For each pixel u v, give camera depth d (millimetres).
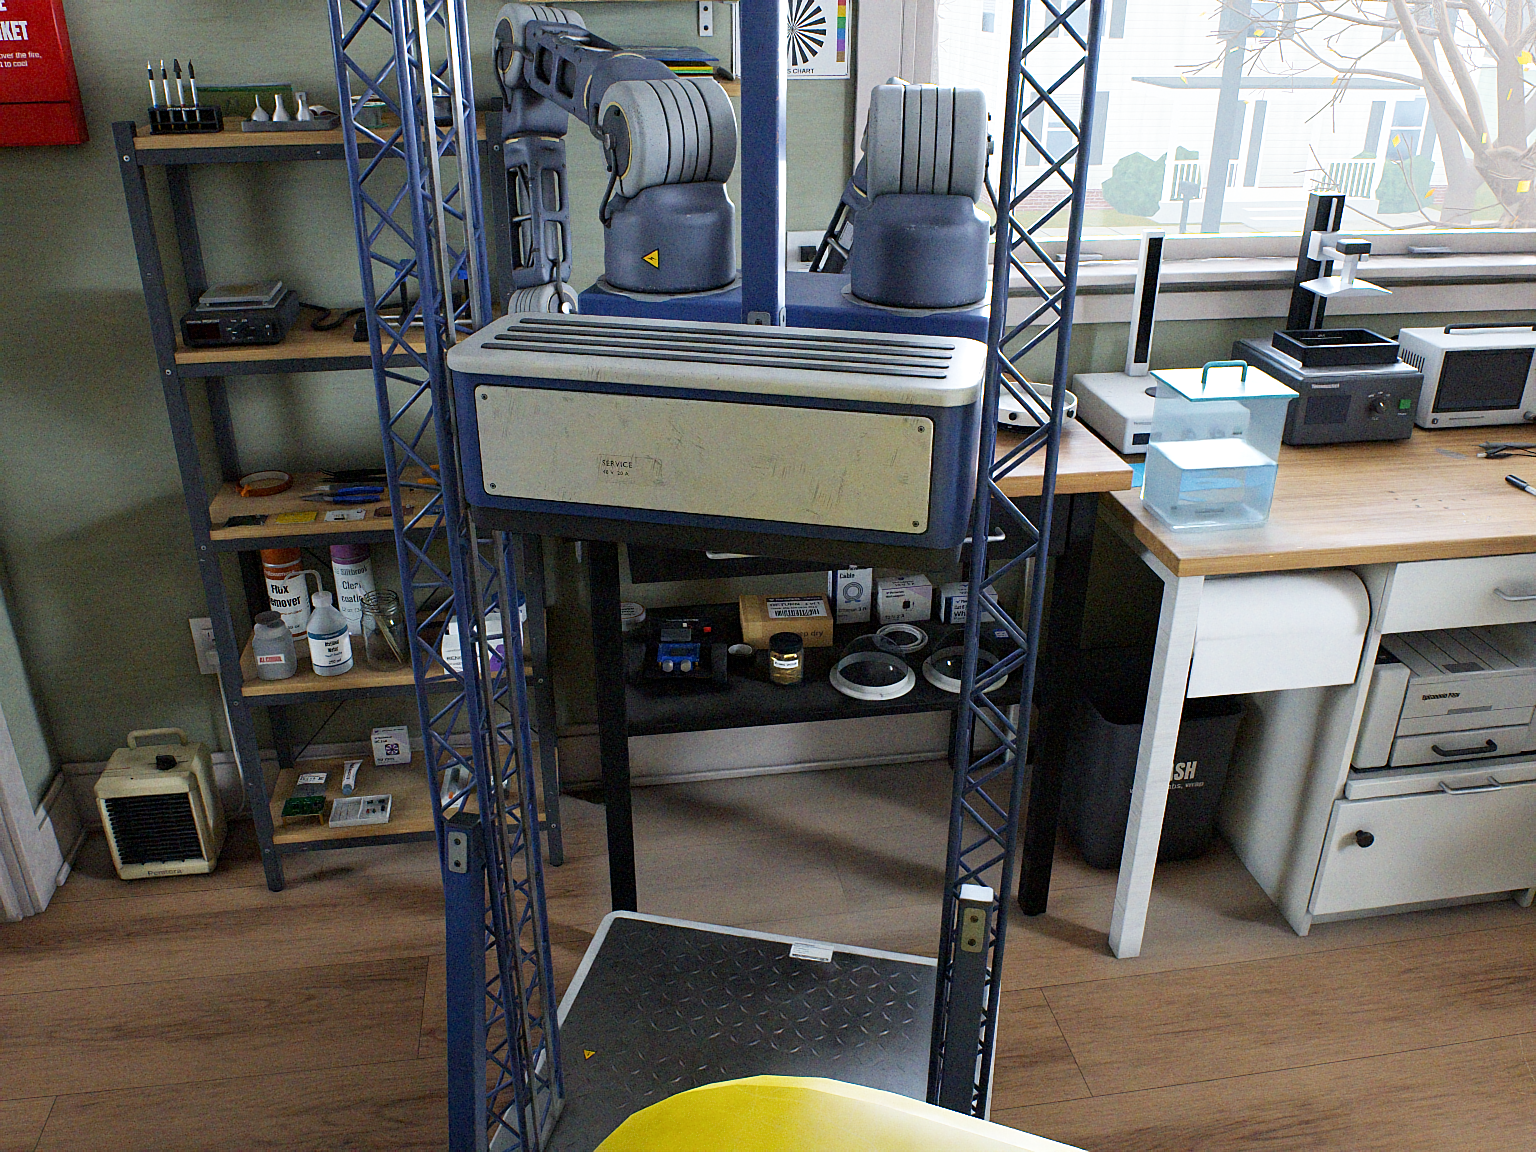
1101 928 2167
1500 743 2051
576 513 1092
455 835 1275
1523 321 2431
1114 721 2463
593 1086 1629
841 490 1026
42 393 2056
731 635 2210
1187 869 2308
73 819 2342
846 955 1849
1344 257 2089
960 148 1214
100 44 1854
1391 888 2106
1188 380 1793
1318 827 2068
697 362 1036
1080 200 900
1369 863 2072
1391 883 2101
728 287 1352
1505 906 2210
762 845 2371
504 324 1143
